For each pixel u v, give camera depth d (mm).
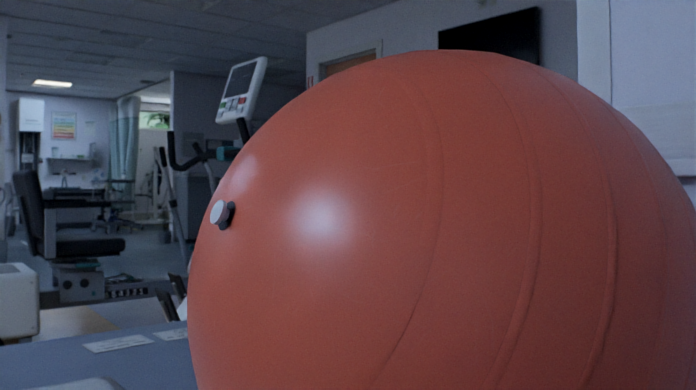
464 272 301
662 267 325
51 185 10136
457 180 321
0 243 5004
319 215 337
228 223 388
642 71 687
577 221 314
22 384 879
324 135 371
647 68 682
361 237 320
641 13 686
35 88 9494
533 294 297
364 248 317
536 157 329
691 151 630
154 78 8721
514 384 292
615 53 713
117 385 889
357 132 359
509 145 333
